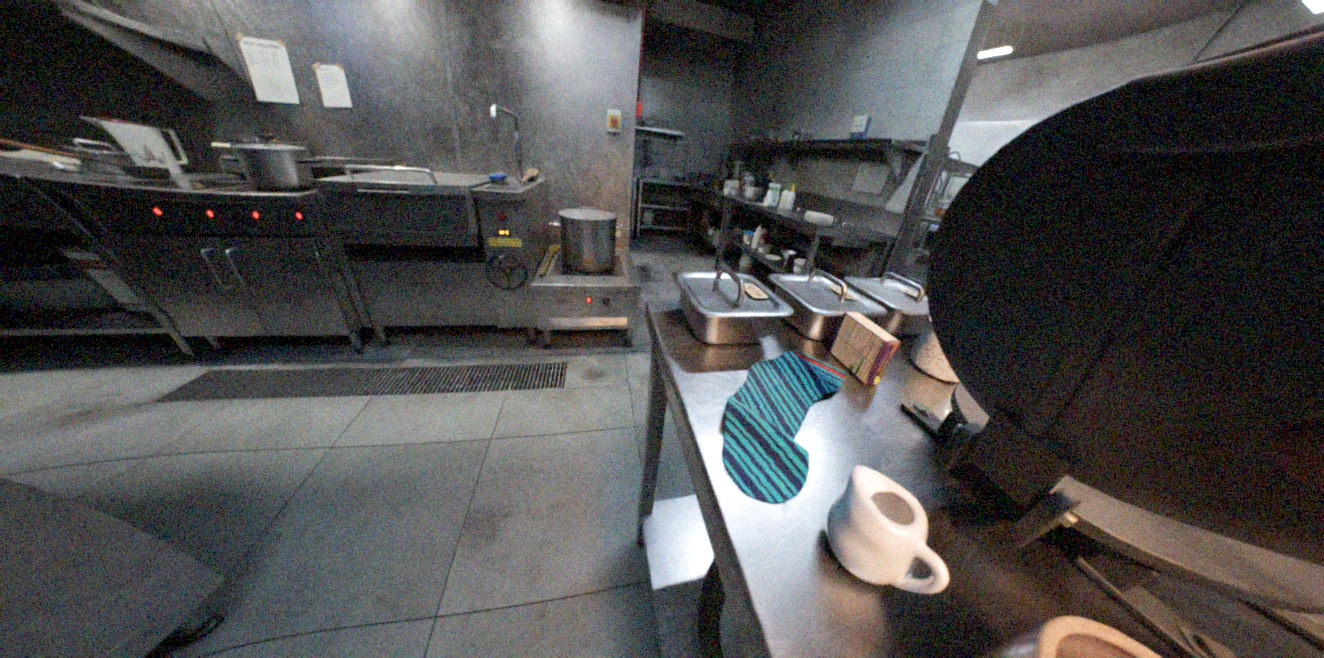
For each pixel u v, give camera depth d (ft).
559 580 2.642
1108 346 0.440
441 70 5.208
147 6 3.873
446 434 3.858
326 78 4.761
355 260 4.465
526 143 6.149
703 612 1.962
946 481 0.902
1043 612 0.578
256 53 4.338
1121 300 0.402
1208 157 0.308
